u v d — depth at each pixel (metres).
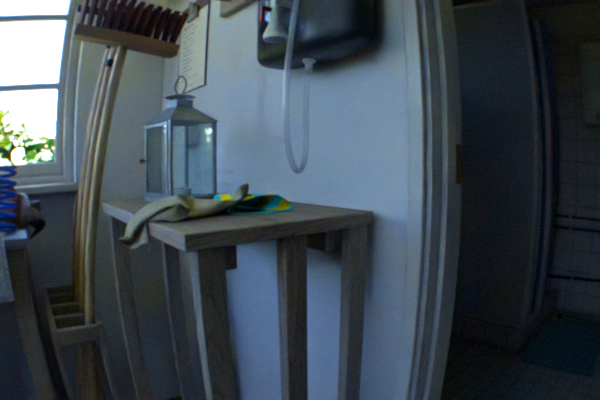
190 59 1.219
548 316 2.268
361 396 0.747
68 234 1.243
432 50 0.586
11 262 0.742
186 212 0.561
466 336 2.124
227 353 0.519
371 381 0.725
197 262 0.484
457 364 1.838
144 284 1.456
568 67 2.162
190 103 0.838
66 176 1.272
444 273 0.632
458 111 0.646
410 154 0.614
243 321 1.075
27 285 0.772
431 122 0.591
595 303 2.133
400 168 0.646
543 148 1.869
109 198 1.343
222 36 1.059
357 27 0.586
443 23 0.588
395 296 0.672
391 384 0.686
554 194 1.883
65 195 1.226
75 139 1.234
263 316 0.994
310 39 0.630
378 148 0.677
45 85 1.209
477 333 2.066
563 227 2.309
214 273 0.500
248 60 0.962
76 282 1.013
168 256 0.965
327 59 0.702
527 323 1.922
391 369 0.685
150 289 1.474
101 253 1.334
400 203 0.652
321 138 0.783
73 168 1.289
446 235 0.624
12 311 1.091
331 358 0.809
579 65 1.850
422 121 0.591
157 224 0.534
